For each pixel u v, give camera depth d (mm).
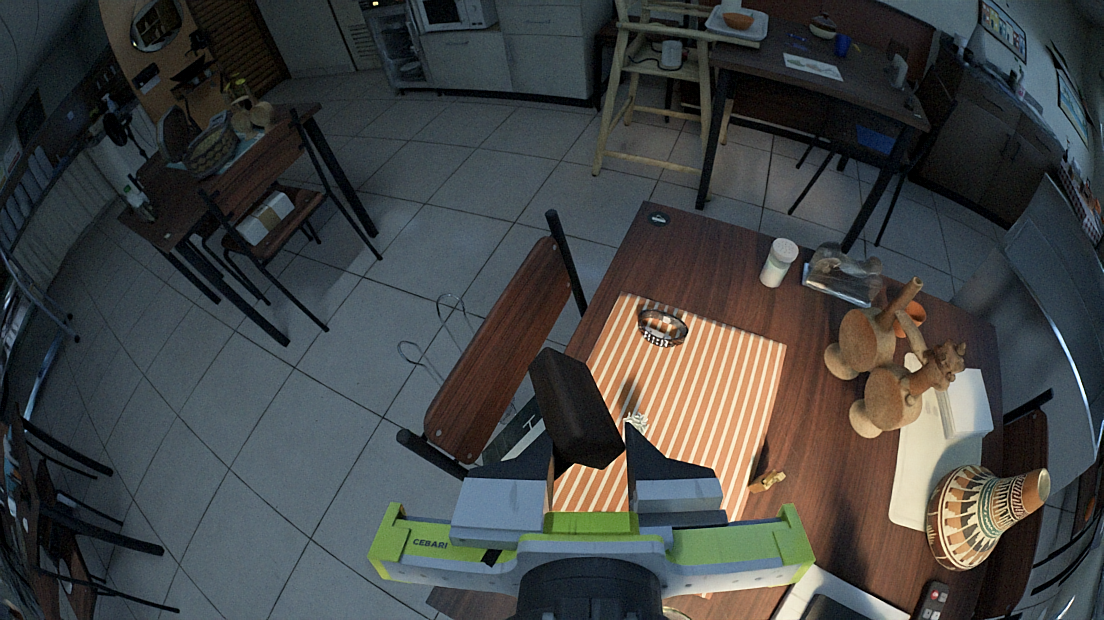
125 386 1673
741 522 165
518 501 170
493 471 190
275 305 1800
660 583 145
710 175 1611
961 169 1478
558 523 146
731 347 606
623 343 632
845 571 411
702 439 538
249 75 3321
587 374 270
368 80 3168
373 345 1603
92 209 2941
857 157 1904
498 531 158
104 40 1576
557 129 2269
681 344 618
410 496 1268
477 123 2417
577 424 212
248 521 1250
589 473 534
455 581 156
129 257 2378
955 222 1616
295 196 1493
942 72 1297
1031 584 586
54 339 1910
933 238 1574
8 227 1742
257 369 1612
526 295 664
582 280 1651
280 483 1324
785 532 150
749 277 673
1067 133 741
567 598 112
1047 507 758
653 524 165
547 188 1980
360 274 1824
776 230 1688
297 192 1507
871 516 441
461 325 1603
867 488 463
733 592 428
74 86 2073
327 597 1097
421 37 2248
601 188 1938
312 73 3581
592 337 646
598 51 2018
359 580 1126
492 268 1739
